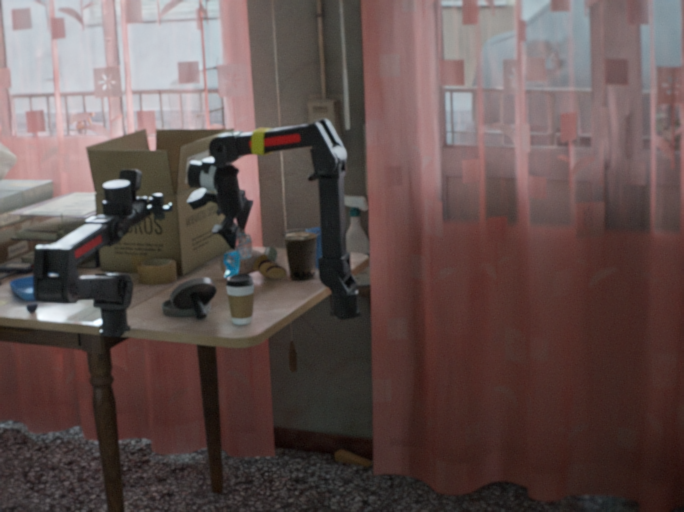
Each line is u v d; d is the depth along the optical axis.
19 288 3.181
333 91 3.515
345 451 3.812
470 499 3.460
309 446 3.887
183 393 3.819
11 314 2.949
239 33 3.403
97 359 2.961
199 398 3.863
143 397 3.980
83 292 2.551
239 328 2.722
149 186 3.164
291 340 3.621
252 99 3.465
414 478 3.634
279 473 3.743
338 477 3.683
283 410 3.905
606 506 3.331
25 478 3.816
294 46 3.529
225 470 3.792
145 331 2.761
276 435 3.931
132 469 3.843
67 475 3.823
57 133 3.758
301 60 3.532
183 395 3.821
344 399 3.793
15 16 3.731
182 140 3.485
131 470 3.835
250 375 3.697
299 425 3.894
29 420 4.135
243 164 3.510
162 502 3.589
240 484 3.682
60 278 2.459
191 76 3.576
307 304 2.914
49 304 3.016
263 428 3.754
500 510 3.373
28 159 3.860
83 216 3.318
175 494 3.639
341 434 3.834
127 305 2.717
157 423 3.866
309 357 3.807
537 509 3.357
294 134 2.653
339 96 3.507
